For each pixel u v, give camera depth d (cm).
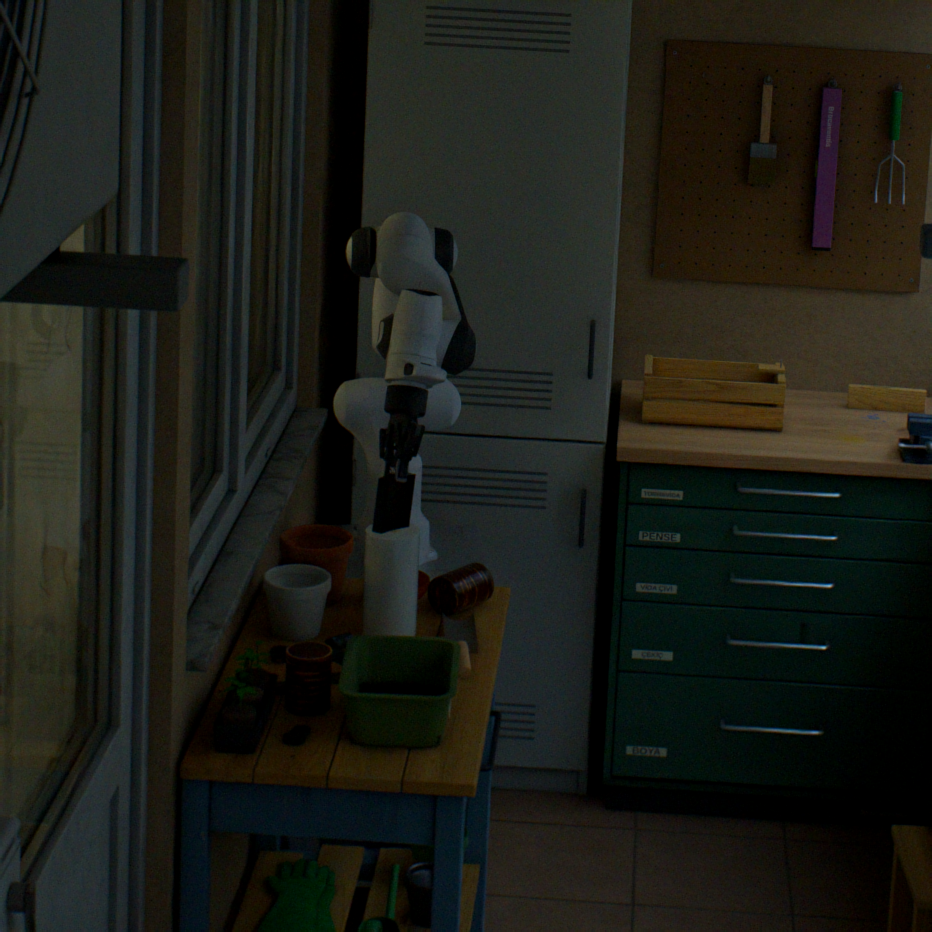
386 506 417.7
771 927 491.7
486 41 513.4
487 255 521.9
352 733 391.9
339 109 542.4
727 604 525.6
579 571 534.0
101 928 367.3
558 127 516.2
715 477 520.6
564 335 524.4
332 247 544.1
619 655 528.8
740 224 559.5
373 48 514.7
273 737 393.5
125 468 358.9
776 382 536.3
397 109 516.9
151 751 379.9
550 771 546.1
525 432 528.7
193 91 367.0
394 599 432.8
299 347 524.0
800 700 529.0
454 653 406.9
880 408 552.7
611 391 569.8
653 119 557.6
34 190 145.5
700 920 493.1
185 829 385.9
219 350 442.3
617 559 525.2
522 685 539.4
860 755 530.8
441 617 448.3
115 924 372.1
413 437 418.4
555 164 517.7
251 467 467.9
